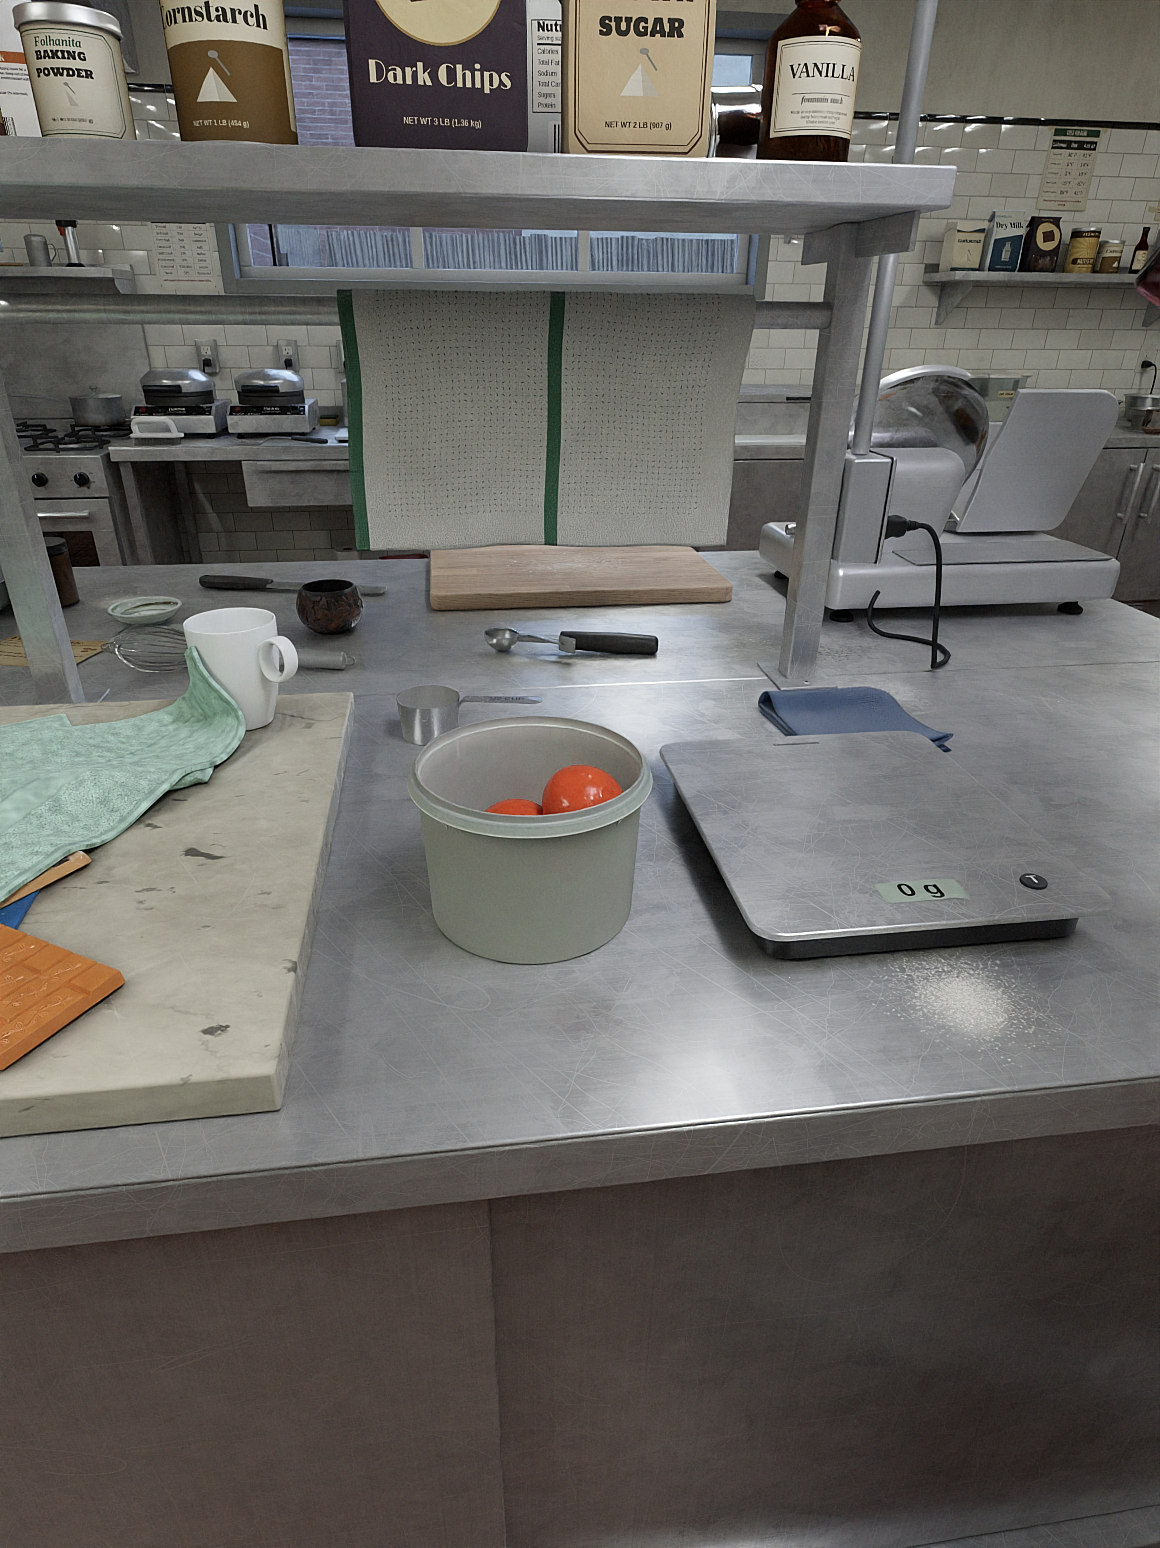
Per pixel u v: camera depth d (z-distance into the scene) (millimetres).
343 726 880
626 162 706
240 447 2953
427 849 614
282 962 559
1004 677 1101
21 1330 546
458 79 694
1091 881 639
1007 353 3866
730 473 958
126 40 2934
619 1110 496
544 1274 623
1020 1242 683
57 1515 638
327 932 637
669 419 925
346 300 840
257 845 682
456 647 1183
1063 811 802
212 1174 459
